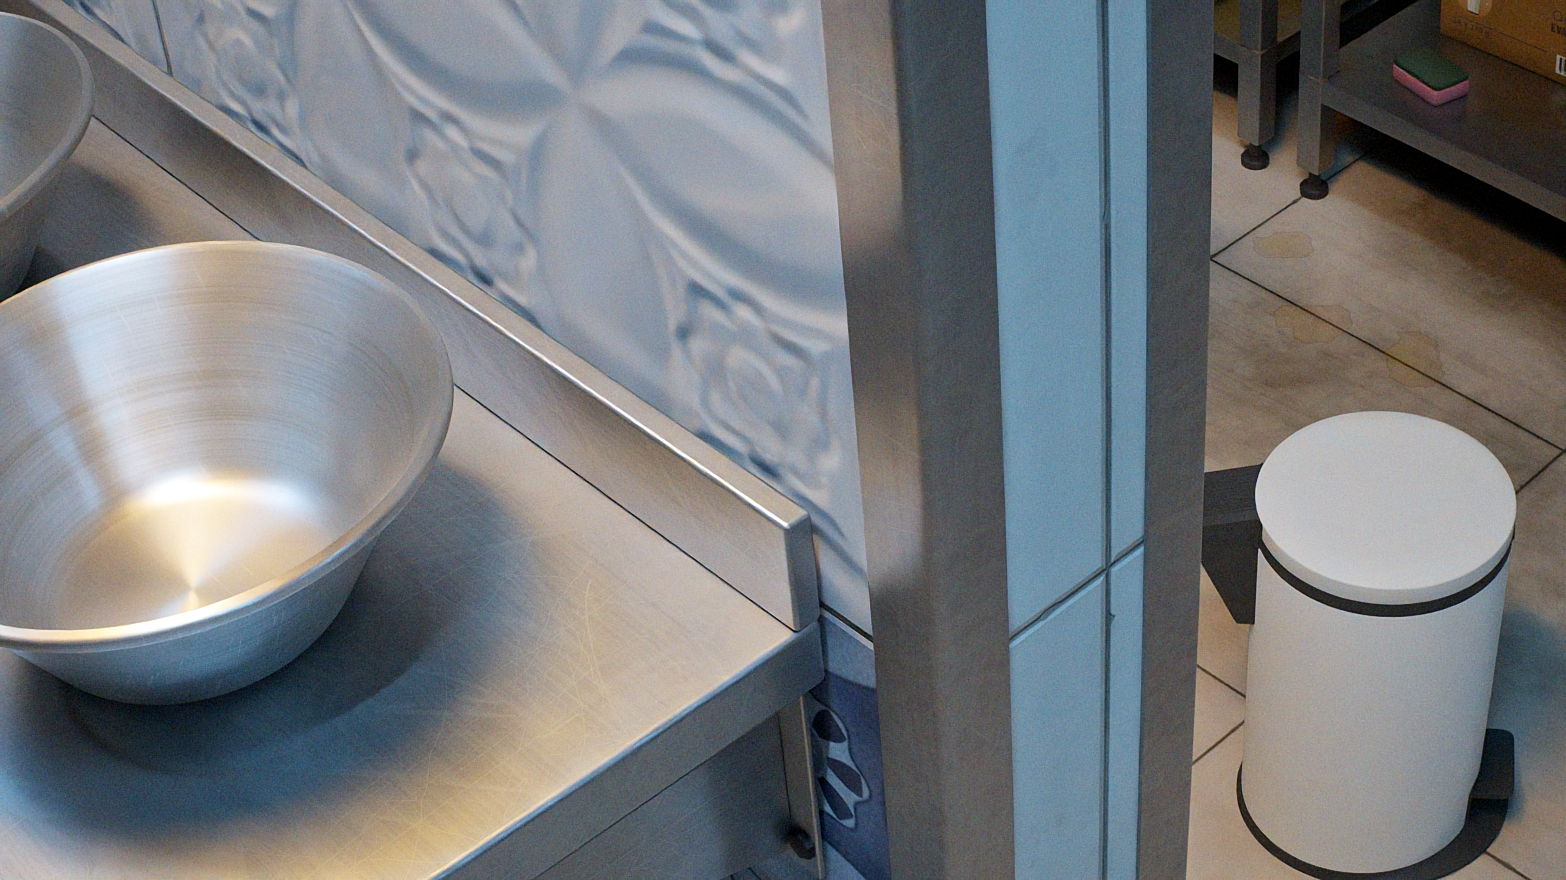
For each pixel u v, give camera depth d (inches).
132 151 41.71
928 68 25.33
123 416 34.20
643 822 32.79
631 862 33.00
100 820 29.91
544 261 33.22
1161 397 31.01
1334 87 134.33
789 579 31.03
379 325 32.98
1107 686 33.38
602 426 32.94
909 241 26.47
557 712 30.84
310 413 33.93
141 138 41.28
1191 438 31.93
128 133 41.67
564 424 33.79
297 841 29.46
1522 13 132.72
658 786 30.98
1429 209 138.50
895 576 29.99
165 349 34.23
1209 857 104.20
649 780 30.81
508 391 34.66
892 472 28.92
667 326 31.49
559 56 30.34
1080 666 32.66
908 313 27.11
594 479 33.89
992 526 29.69
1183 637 34.08
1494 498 94.52
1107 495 31.27
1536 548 116.80
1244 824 105.42
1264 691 99.54
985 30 25.67
